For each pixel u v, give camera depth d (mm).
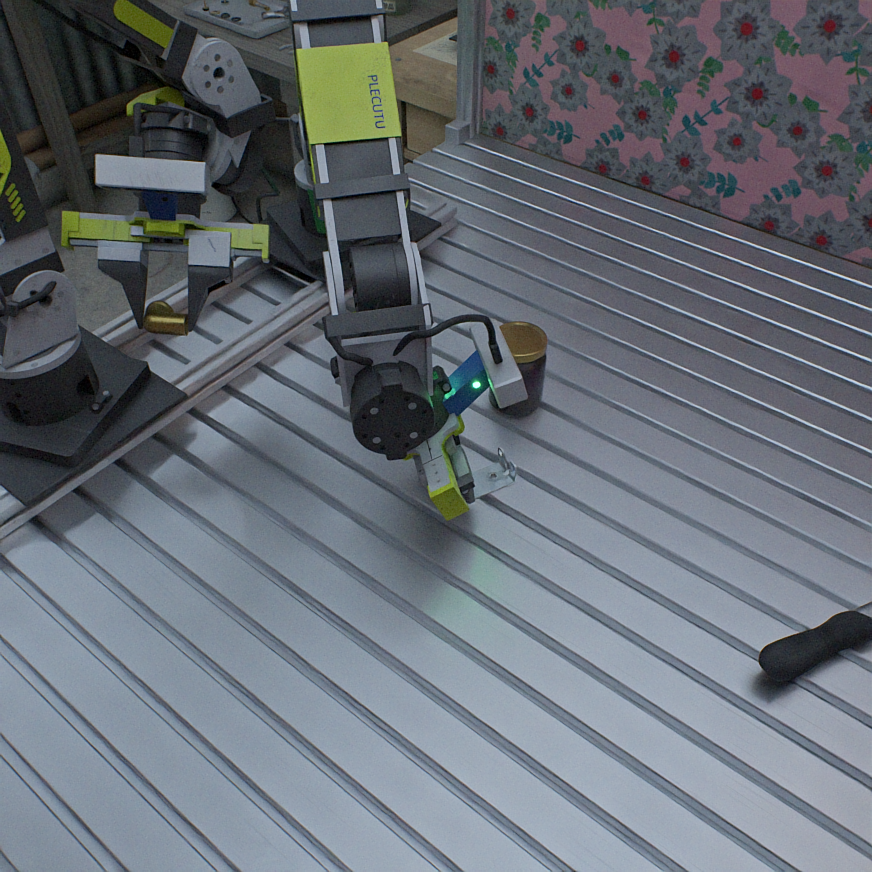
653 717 656
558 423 887
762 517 803
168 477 838
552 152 1296
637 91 1153
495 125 1336
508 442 868
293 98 1724
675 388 924
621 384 929
